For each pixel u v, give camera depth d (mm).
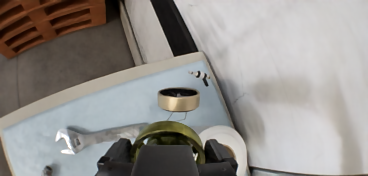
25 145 166
